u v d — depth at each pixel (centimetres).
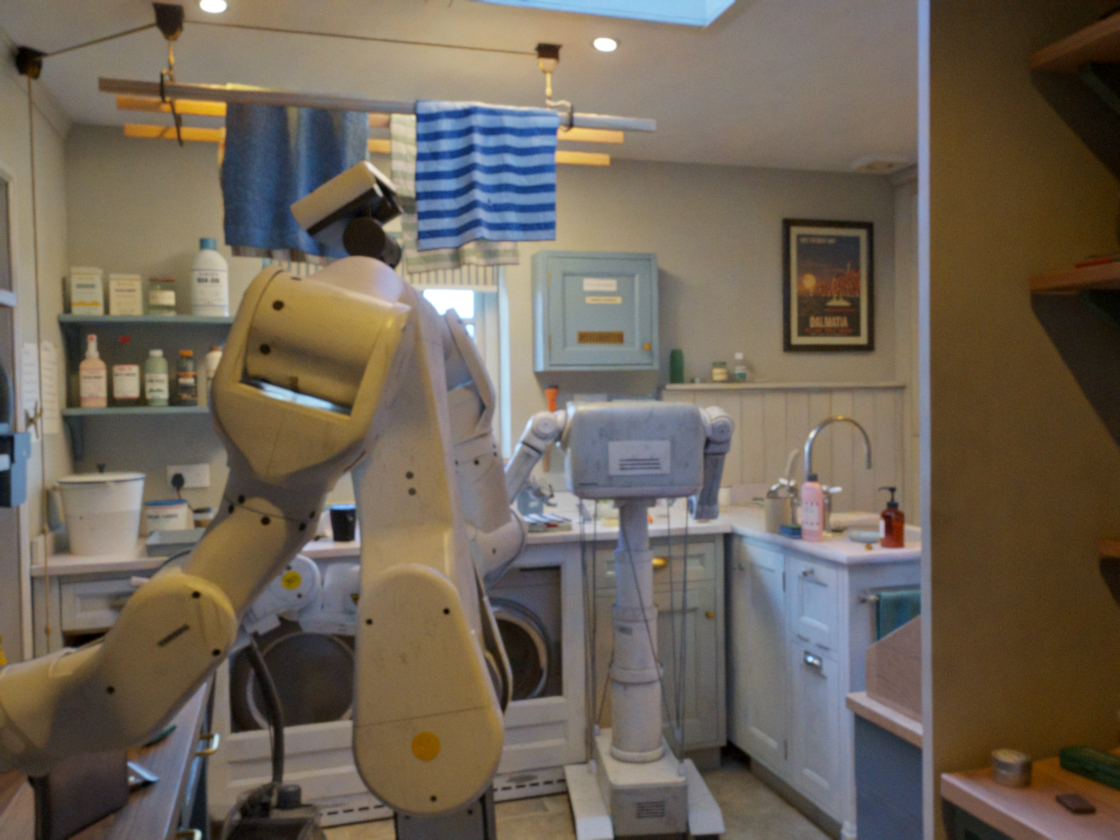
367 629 95.7
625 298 381.9
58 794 104.8
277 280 80.6
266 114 239.5
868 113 338.7
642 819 277.9
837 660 279.4
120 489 294.5
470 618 105.0
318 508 81.4
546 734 324.7
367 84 298.4
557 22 251.7
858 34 264.1
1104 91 130.0
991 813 120.5
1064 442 136.6
